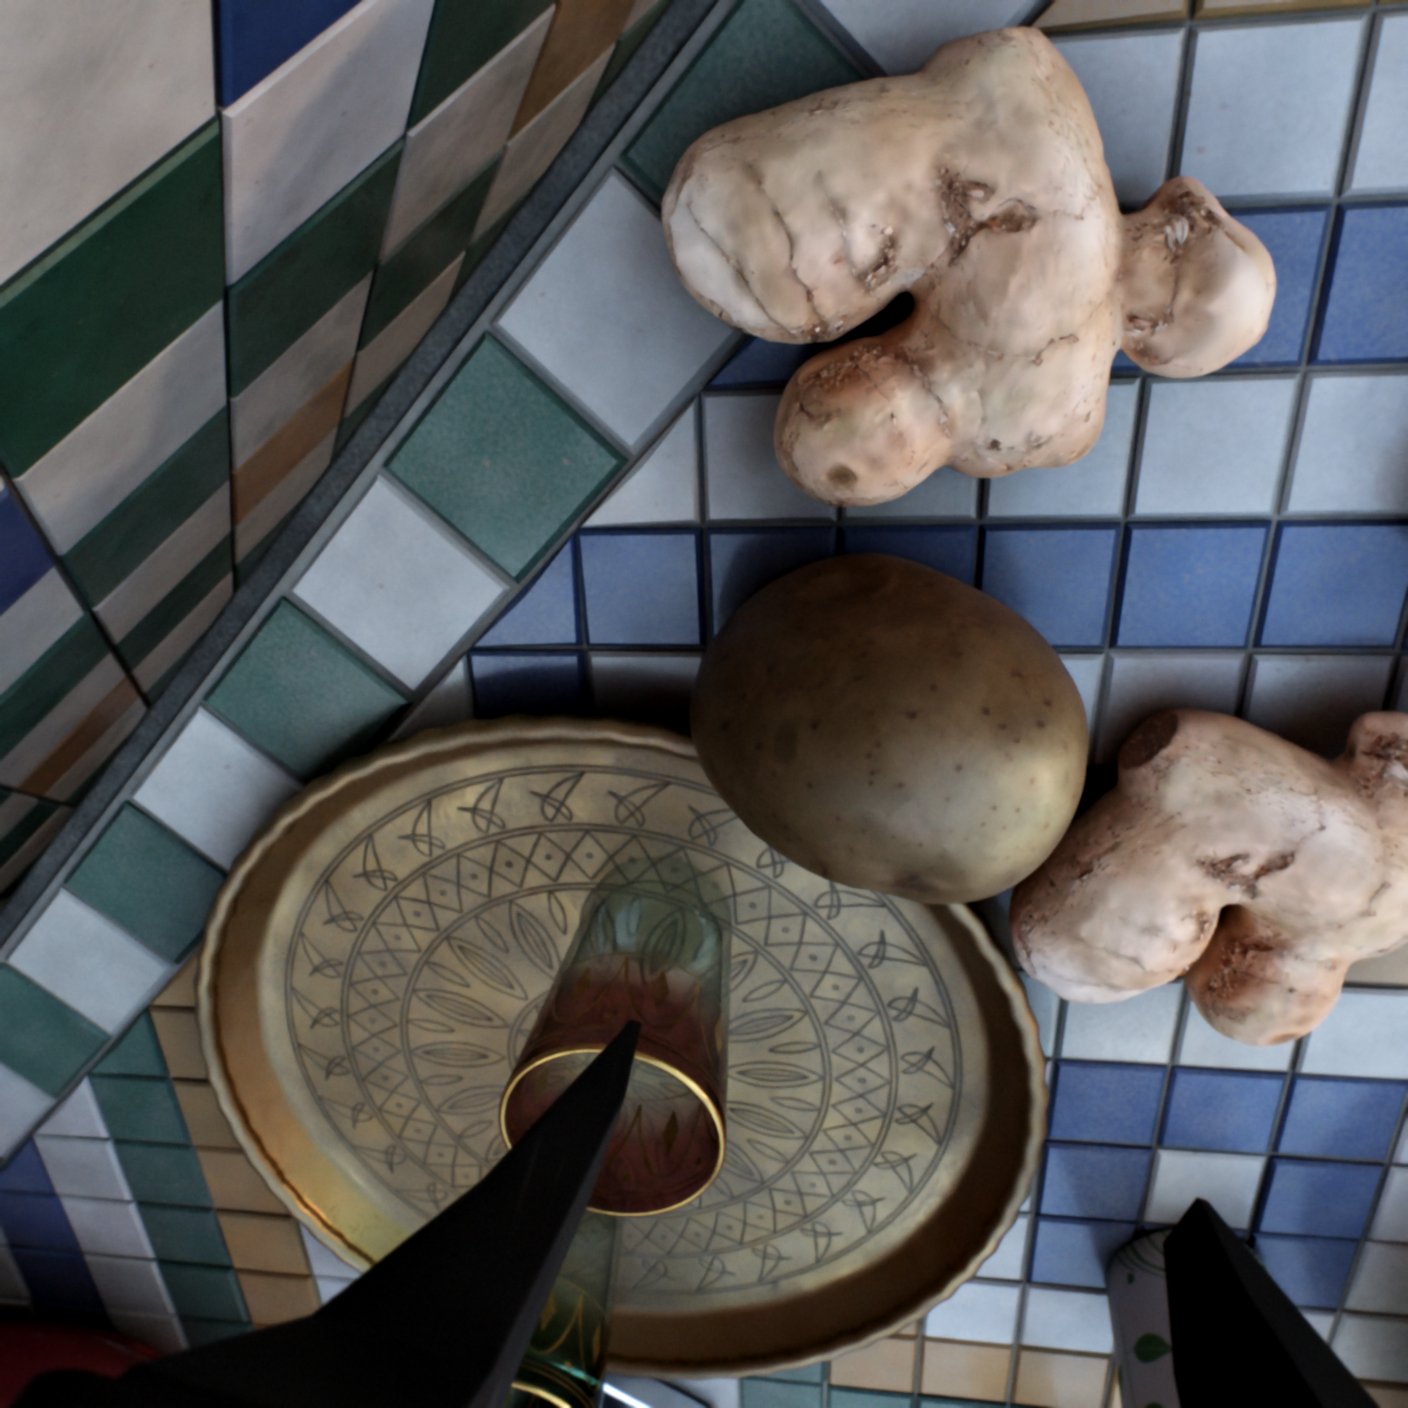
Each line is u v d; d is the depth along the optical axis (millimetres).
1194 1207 143
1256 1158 344
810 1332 389
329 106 241
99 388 246
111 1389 71
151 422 291
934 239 210
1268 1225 354
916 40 227
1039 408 222
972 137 203
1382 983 312
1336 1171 341
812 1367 419
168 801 344
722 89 236
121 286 219
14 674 356
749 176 212
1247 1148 342
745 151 212
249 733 328
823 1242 384
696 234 219
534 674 305
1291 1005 274
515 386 271
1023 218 204
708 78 235
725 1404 438
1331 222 232
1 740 397
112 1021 392
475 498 285
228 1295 453
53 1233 453
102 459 281
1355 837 252
